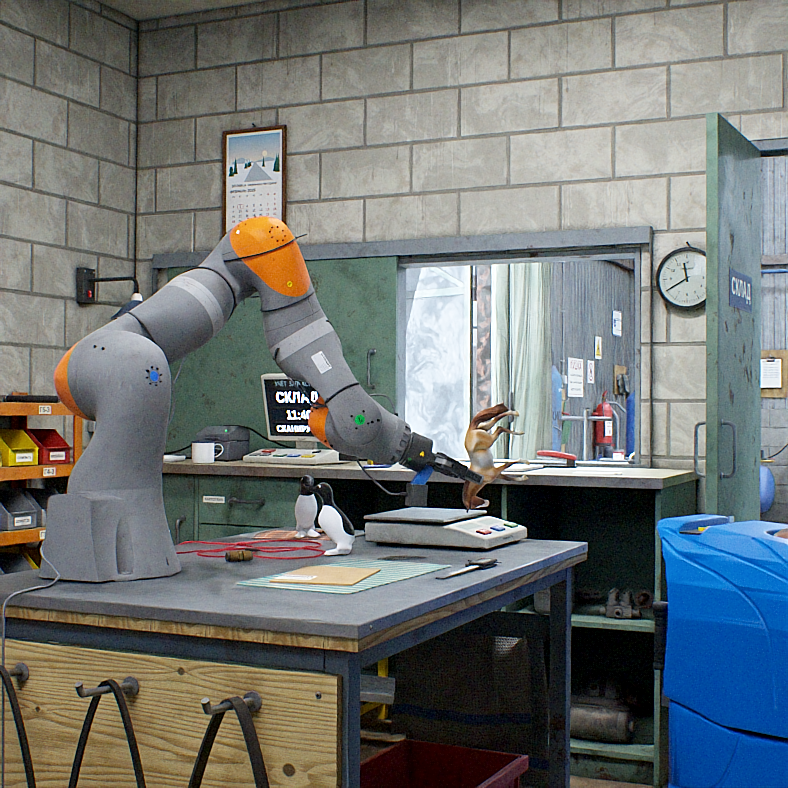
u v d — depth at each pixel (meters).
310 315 2.437
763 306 12.783
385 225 4.742
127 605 1.874
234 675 1.805
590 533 4.373
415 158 4.693
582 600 4.149
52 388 4.752
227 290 2.367
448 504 4.604
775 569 2.647
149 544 2.160
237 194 5.015
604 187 4.379
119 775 1.891
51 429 4.436
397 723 2.996
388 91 4.744
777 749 2.602
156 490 2.205
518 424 8.976
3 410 4.075
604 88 4.385
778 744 2.601
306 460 4.363
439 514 2.756
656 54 4.307
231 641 1.829
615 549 4.334
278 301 2.411
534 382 8.969
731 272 3.744
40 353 4.688
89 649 1.919
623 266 13.000
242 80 5.026
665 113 4.291
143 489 2.174
